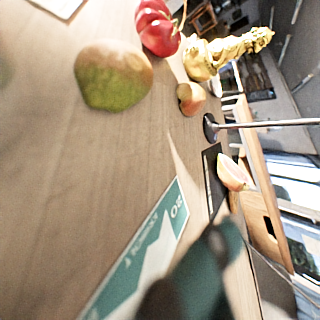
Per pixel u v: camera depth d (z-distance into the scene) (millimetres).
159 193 135
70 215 76
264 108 5446
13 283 56
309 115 3735
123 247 95
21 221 62
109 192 97
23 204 64
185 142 203
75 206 79
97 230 85
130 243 98
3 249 56
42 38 88
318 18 2069
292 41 3298
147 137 141
